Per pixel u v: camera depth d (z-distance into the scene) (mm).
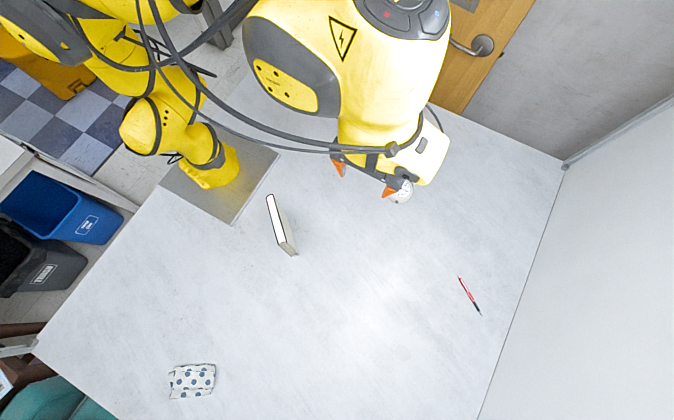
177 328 896
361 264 952
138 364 866
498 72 1320
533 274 915
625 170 760
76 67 2096
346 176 1047
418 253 961
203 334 890
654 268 554
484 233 980
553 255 867
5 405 1163
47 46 370
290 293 925
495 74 1336
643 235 612
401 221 995
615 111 1208
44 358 873
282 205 1015
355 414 824
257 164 1043
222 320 902
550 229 951
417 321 898
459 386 844
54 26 357
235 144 1069
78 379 855
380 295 922
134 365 866
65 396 1162
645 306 534
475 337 883
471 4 959
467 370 856
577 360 611
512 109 1450
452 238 976
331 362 865
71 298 925
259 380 852
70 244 1850
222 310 911
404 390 842
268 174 1051
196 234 985
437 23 187
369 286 930
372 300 917
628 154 780
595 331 605
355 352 873
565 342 664
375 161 307
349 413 825
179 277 943
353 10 181
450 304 912
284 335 888
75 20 365
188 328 896
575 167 997
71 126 2114
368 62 199
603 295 631
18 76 2253
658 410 437
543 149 1567
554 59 1155
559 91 1254
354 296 921
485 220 994
